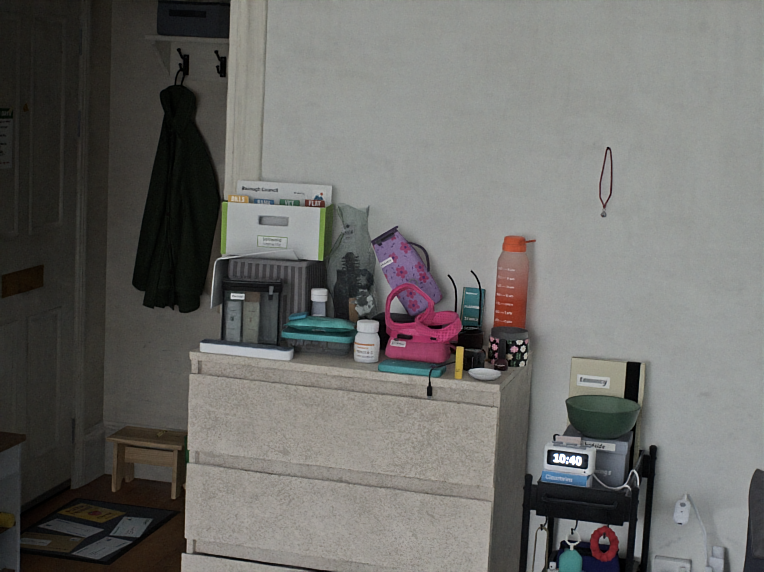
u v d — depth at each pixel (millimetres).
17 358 5628
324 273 3692
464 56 3602
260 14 3699
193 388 3439
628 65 3504
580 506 3247
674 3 3458
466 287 3655
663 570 3608
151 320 6262
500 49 3578
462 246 3666
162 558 5401
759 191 3464
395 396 3314
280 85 3733
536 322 3643
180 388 6268
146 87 6128
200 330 6209
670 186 3516
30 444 5784
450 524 3320
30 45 5514
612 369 3527
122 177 6209
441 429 3296
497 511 3360
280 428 3396
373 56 3661
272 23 3717
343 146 3712
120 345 6314
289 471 3444
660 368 3579
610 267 3578
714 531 3598
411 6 3620
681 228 3522
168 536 5639
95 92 6046
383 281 3731
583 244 3588
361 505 3370
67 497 6044
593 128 3545
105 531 5642
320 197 3680
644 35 3485
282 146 3753
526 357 3453
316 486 3392
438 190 3663
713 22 3441
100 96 6092
